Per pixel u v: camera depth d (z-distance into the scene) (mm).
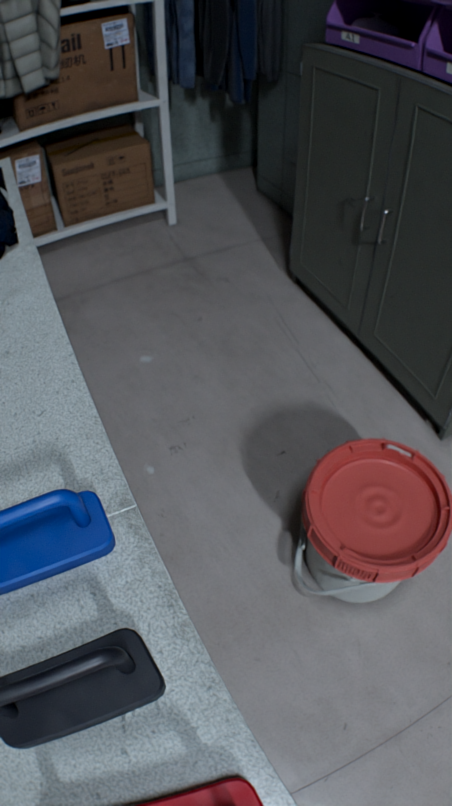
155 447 1426
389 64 1050
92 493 387
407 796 787
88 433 446
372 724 919
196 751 273
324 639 1064
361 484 1062
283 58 1773
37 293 588
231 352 1674
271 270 1984
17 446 437
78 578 356
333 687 986
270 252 2073
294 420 1485
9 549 353
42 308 567
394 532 984
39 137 2030
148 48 1860
